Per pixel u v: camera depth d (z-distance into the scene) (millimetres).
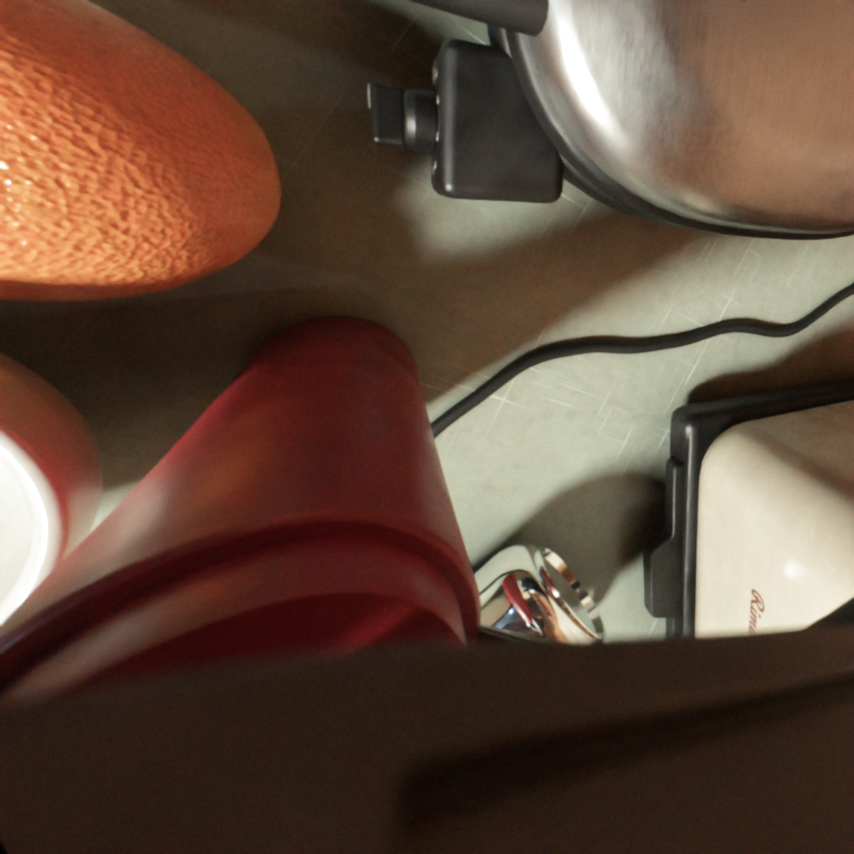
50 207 101
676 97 157
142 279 119
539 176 175
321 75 164
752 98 171
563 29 138
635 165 165
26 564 110
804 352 359
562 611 213
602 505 284
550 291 239
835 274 360
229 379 167
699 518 272
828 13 180
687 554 295
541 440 253
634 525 301
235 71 152
